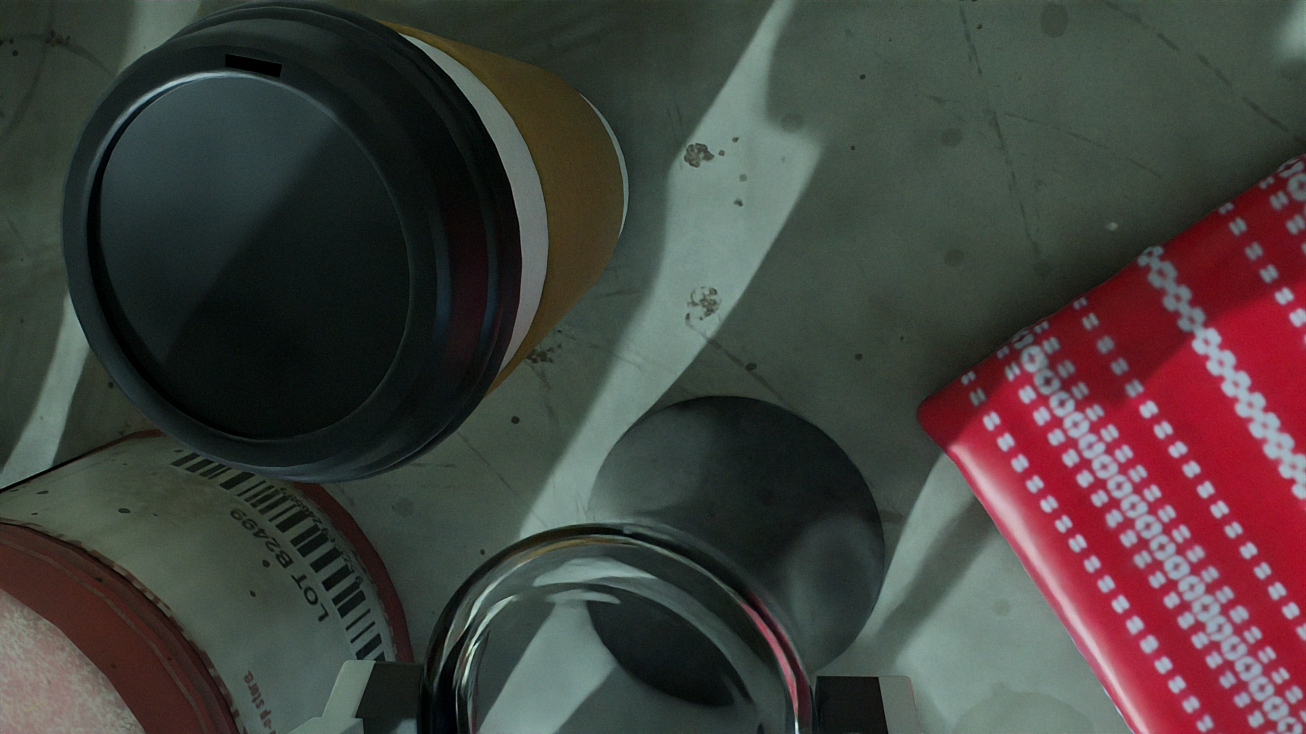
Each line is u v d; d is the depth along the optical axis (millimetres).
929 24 256
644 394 288
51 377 330
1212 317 241
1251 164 246
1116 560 252
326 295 185
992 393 252
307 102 178
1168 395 246
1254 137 244
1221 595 250
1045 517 253
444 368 183
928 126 260
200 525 279
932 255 265
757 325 278
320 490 313
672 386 286
